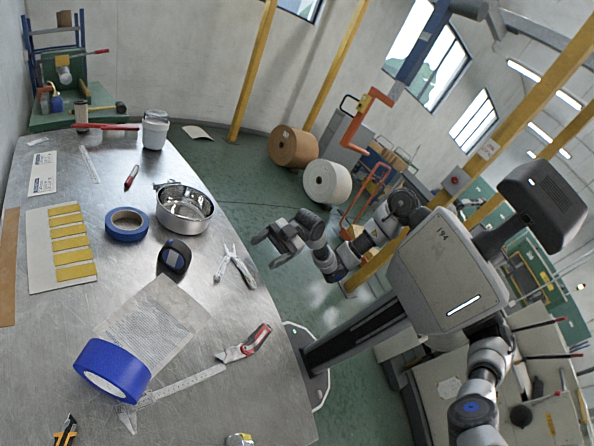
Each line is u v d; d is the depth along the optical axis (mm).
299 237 473
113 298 528
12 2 697
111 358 353
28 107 1402
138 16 1376
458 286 229
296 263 1684
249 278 540
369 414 1157
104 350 360
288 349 480
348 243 552
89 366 353
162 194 617
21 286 543
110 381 347
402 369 1276
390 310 546
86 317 511
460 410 161
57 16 1017
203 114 2624
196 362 472
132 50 1771
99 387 435
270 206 1988
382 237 429
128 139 846
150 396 440
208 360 473
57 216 632
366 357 1337
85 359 366
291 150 2086
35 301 527
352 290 1550
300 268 1664
